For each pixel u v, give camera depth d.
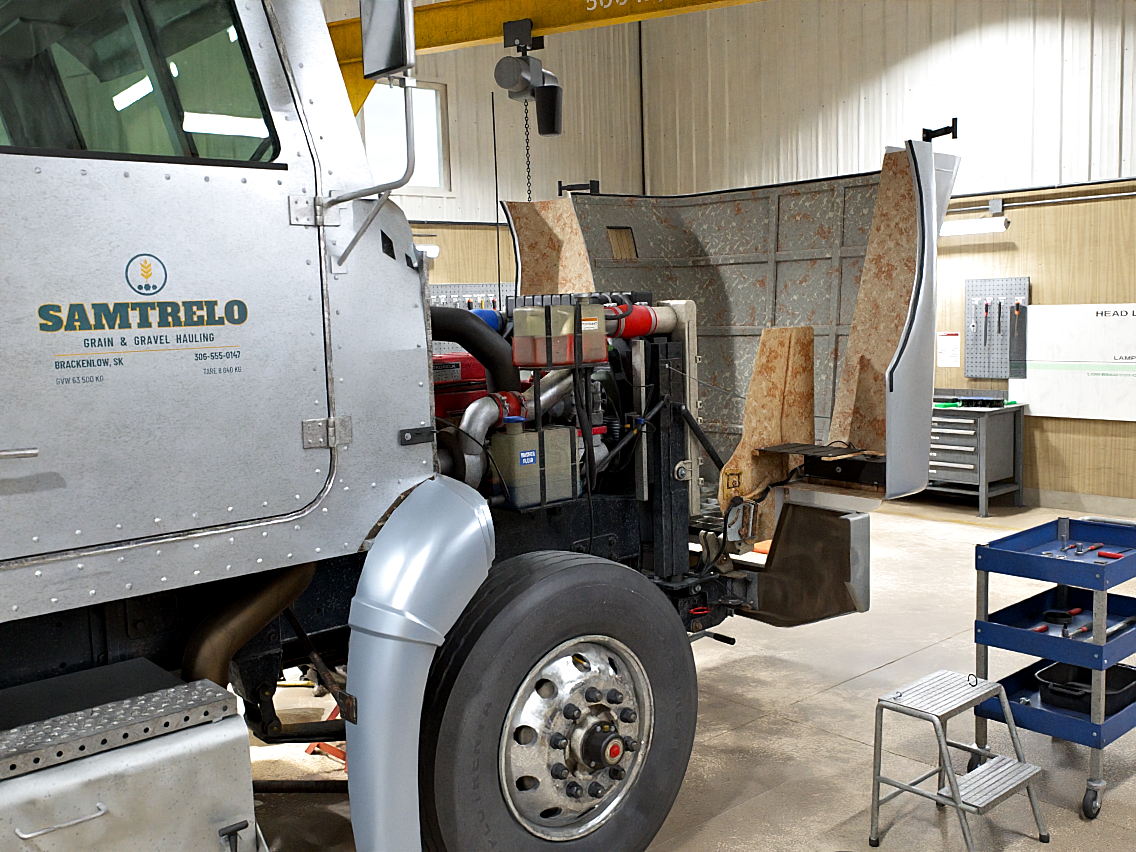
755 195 5.790
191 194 2.502
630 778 3.401
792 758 4.336
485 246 10.829
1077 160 8.667
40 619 2.864
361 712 2.687
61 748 2.291
